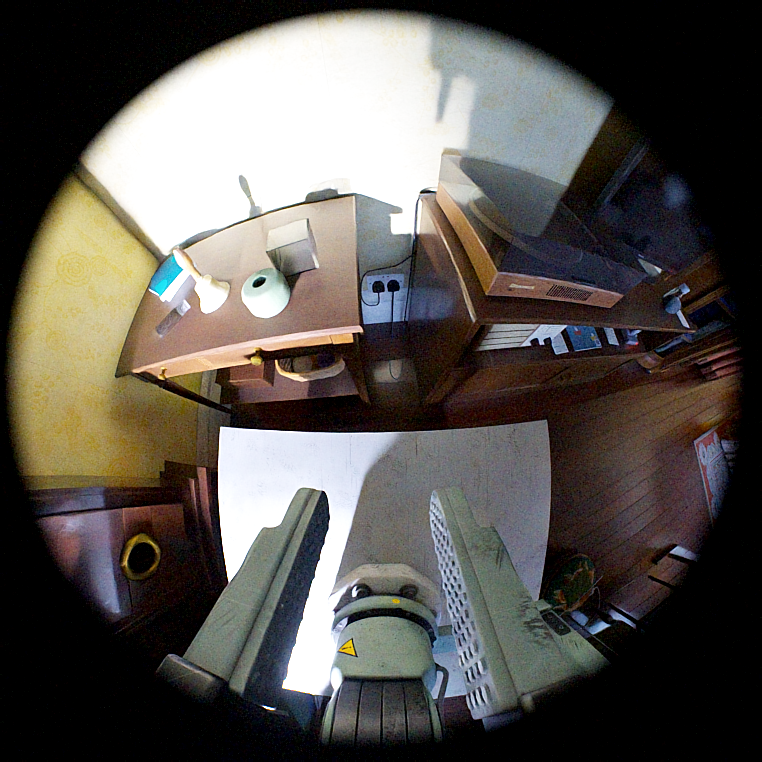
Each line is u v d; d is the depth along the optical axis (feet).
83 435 0.840
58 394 0.664
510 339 1.774
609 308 1.167
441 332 1.935
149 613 0.573
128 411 1.413
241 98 0.613
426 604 0.679
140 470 1.424
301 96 0.712
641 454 2.624
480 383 2.553
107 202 0.799
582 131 0.693
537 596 0.699
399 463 1.064
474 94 0.693
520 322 1.151
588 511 2.490
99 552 0.471
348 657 0.345
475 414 3.299
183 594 0.911
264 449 1.107
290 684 0.530
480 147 1.132
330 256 1.338
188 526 1.356
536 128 0.814
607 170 0.896
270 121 0.841
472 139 1.071
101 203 0.761
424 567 0.871
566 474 2.817
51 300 0.577
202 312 1.275
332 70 0.574
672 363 2.380
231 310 1.249
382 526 0.963
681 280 1.513
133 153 0.611
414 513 0.977
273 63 0.470
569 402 3.233
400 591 0.712
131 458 1.340
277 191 1.523
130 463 1.310
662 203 0.646
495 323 1.160
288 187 1.511
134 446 1.419
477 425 3.243
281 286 1.077
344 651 0.367
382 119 0.966
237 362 1.521
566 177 1.150
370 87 0.707
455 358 1.729
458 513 0.200
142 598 0.572
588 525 2.388
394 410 3.386
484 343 1.810
